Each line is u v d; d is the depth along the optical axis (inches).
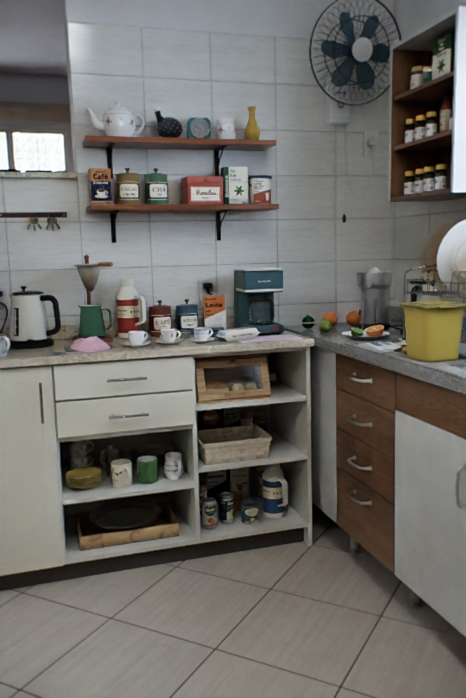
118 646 86.55
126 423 101.12
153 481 106.80
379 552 96.28
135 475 111.02
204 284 119.91
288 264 125.33
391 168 111.40
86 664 83.06
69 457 113.36
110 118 107.48
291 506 120.24
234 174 116.06
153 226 117.15
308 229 125.57
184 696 76.67
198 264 120.36
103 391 99.48
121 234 115.75
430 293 95.37
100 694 77.45
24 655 85.34
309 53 113.27
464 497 75.97
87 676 80.75
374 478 96.16
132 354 99.21
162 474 111.15
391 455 91.05
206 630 89.54
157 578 103.93
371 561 107.78
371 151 126.85
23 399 96.29
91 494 102.90
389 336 108.06
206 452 107.17
